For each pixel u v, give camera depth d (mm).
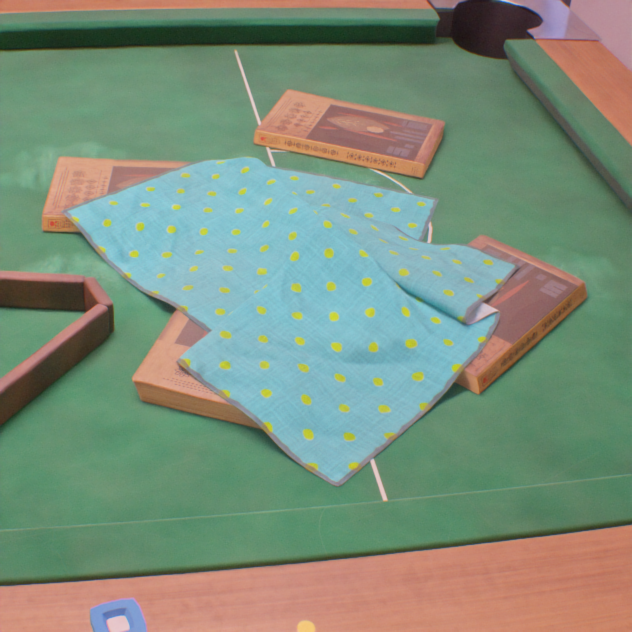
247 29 1319
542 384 832
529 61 1270
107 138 1110
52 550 605
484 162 1130
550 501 671
